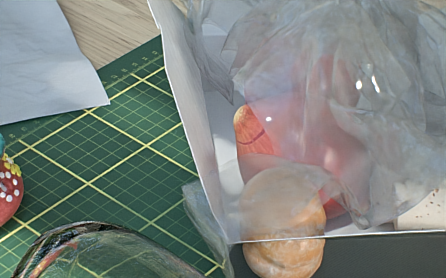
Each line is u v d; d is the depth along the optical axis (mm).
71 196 662
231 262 589
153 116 728
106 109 731
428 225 590
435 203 586
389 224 656
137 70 768
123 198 663
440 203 586
